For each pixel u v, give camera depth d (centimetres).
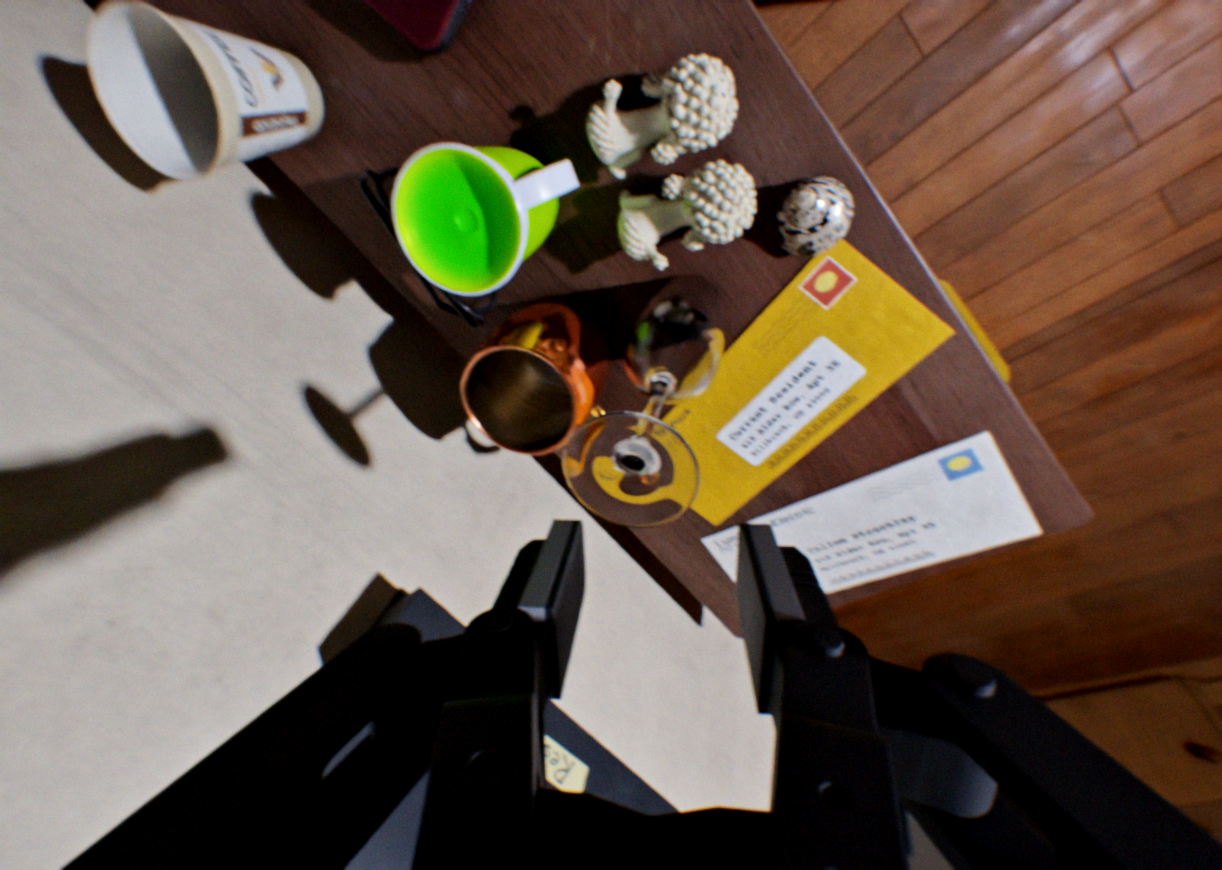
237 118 31.8
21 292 30.1
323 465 38.1
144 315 34.3
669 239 37.8
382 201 37.9
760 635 9.7
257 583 31.4
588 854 5.8
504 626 9.0
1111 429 109.3
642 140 32.1
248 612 30.3
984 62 86.0
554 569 11.0
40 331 29.8
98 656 25.0
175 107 35.3
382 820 8.5
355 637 33.8
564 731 35.8
